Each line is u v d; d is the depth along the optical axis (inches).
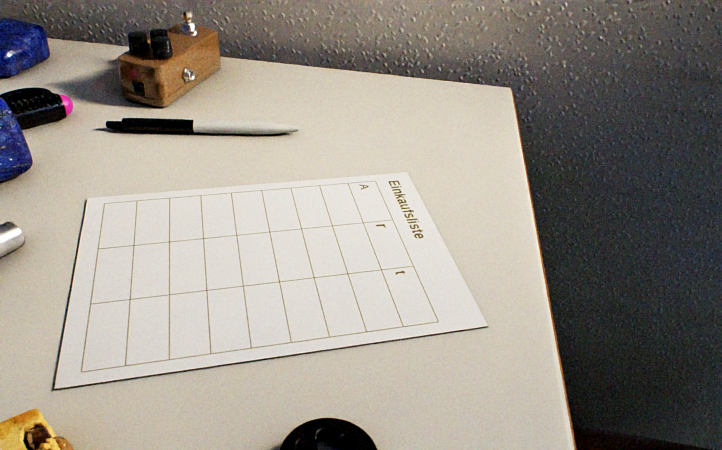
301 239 14.72
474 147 18.76
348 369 11.83
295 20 22.97
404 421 11.01
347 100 20.65
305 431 10.29
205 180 16.45
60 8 23.64
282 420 10.86
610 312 29.86
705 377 31.81
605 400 33.65
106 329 12.15
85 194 15.62
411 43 23.03
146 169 16.67
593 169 25.36
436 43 22.93
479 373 11.97
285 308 12.91
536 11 21.88
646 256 27.67
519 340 12.71
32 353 11.63
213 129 18.15
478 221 15.83
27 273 13.28
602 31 22.05
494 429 11.00
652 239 27.10
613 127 24.18
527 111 24.15
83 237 14.25
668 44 22.08
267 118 19.32
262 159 17.44
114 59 21.93
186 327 12.32
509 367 12.13
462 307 13.28
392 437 10.74
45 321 12.26
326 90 21.13
